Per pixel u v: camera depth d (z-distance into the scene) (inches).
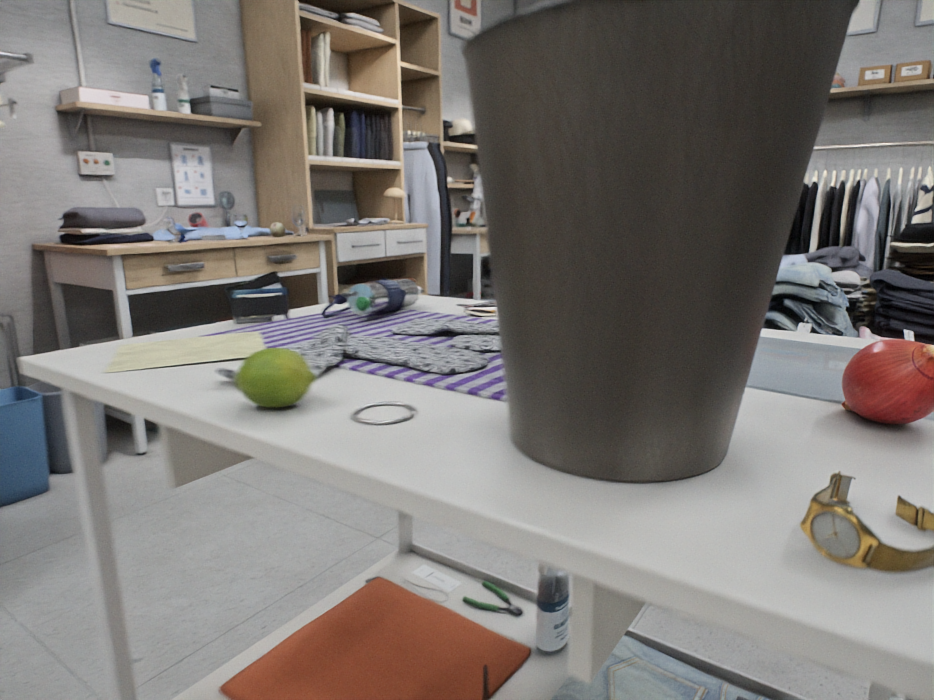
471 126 195.08
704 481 16.58
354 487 17.72
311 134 134.30
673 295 14.74
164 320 127.97
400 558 54.42
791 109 13.64
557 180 15.09
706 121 13.44
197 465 29.20
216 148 132.58
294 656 41.56
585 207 14.82
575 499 15.65
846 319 85.83
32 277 107.83
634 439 16.02
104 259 95.32
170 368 28.66
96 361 30.10
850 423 20.75
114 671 34.69
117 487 89.66
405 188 166.25
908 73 148.62
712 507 15.17
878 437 19.51
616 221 14.55
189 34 124.67
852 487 16.15
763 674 53.09
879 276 90.18
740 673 39.74
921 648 10.35
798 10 12.82
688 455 16.36
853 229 151.96
